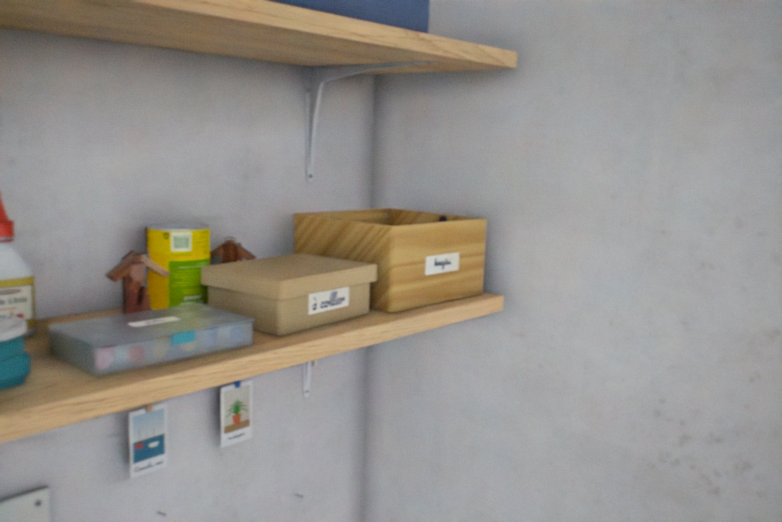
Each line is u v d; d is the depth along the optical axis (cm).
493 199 113.7
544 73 106.5
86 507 96.2
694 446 97.8
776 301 90.0
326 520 130.8
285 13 74.6
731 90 91.0
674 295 97.7
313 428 125.6
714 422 95.9
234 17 70.2
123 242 95.6
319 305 88.7
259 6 72.2
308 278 86.1
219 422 110.6
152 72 95.7
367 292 95.7
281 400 119.4
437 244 102.3
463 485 122.3
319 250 104.9
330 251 103.4
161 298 93.6
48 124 86.7
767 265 90.3
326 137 119.8
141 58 94.4
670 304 98.1
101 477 97.3
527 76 108.2
